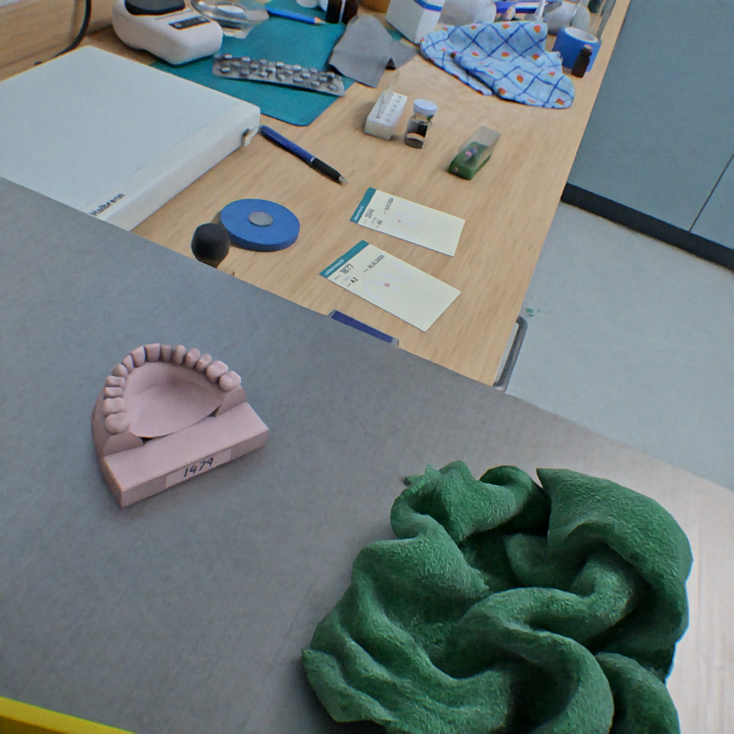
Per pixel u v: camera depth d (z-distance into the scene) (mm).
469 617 264
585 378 1901
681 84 2219
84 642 255
